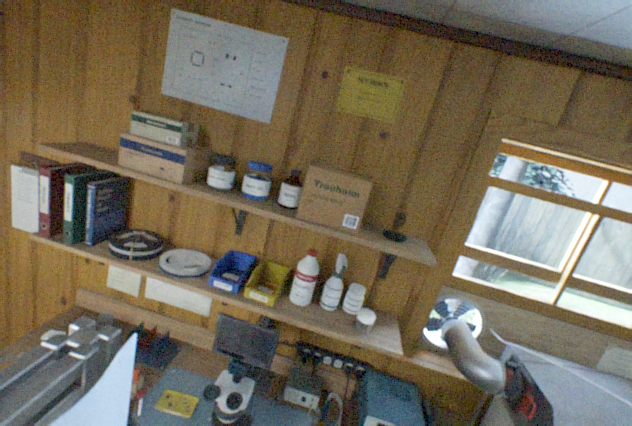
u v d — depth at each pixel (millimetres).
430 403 1214
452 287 1250
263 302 1087
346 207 979
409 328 1220
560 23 772
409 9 917
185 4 1079
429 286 1167
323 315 1111
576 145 981
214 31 1084
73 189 1071
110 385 259
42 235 1138
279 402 1231
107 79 1187
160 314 1394
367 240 973
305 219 1004
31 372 234
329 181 965
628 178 1092
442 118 1039
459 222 1094
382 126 1074
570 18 737
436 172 1083
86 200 1136
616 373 1231
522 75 974
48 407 233
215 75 1119
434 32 960
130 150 1047
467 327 1191
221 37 1085
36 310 1525
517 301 1216
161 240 1227
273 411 1184
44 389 219
